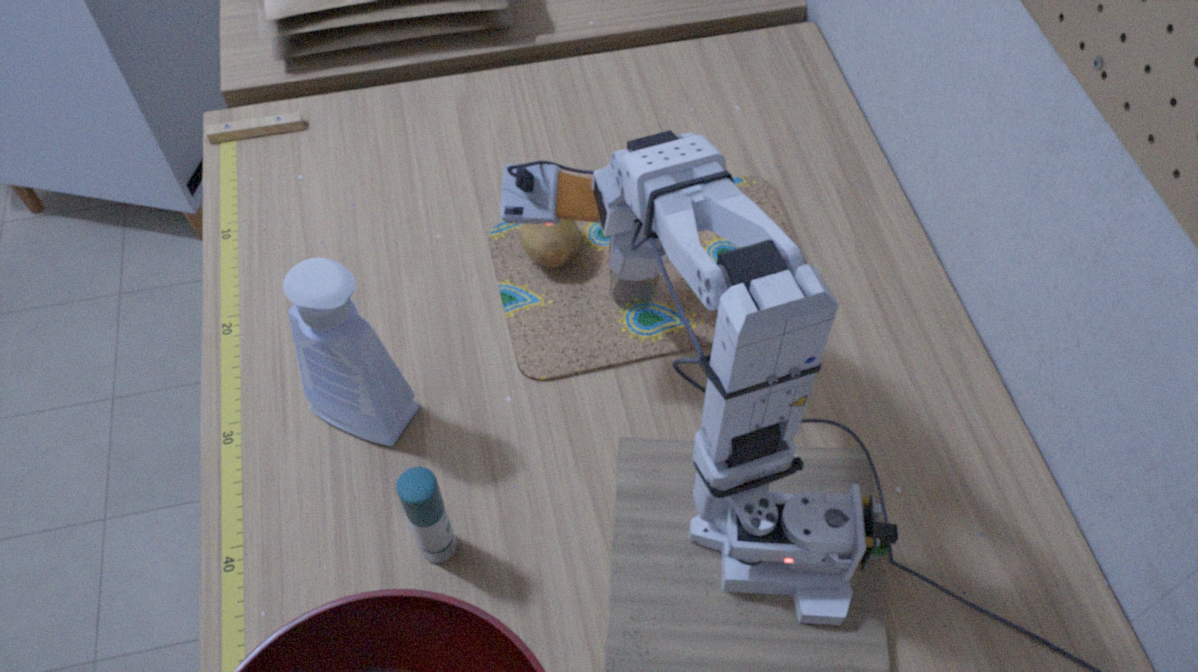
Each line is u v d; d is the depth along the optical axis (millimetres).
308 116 930
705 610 654
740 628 647
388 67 970
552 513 705
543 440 738
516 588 674
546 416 749
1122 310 614
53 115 1660
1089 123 612
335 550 690
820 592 645
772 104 938
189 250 1901
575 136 915
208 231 852
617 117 928
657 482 706
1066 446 702
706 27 1015
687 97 943
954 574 679
